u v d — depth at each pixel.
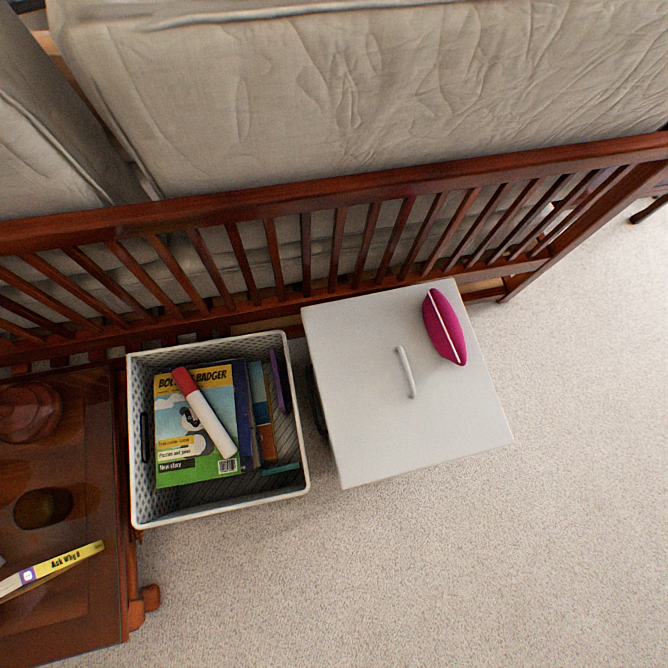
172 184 0.487
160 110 0.371
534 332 1.215
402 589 0.958
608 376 1.184
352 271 0.894
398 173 0.544
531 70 0.424
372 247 0.809
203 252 0.606
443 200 0.619
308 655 0.900
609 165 0.618
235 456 0.829
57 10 0.300
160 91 0.350
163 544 0.953
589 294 1.274
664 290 1.299
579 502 1.056
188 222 0.517
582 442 1.111
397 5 0.328
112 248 0.546
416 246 0.750
